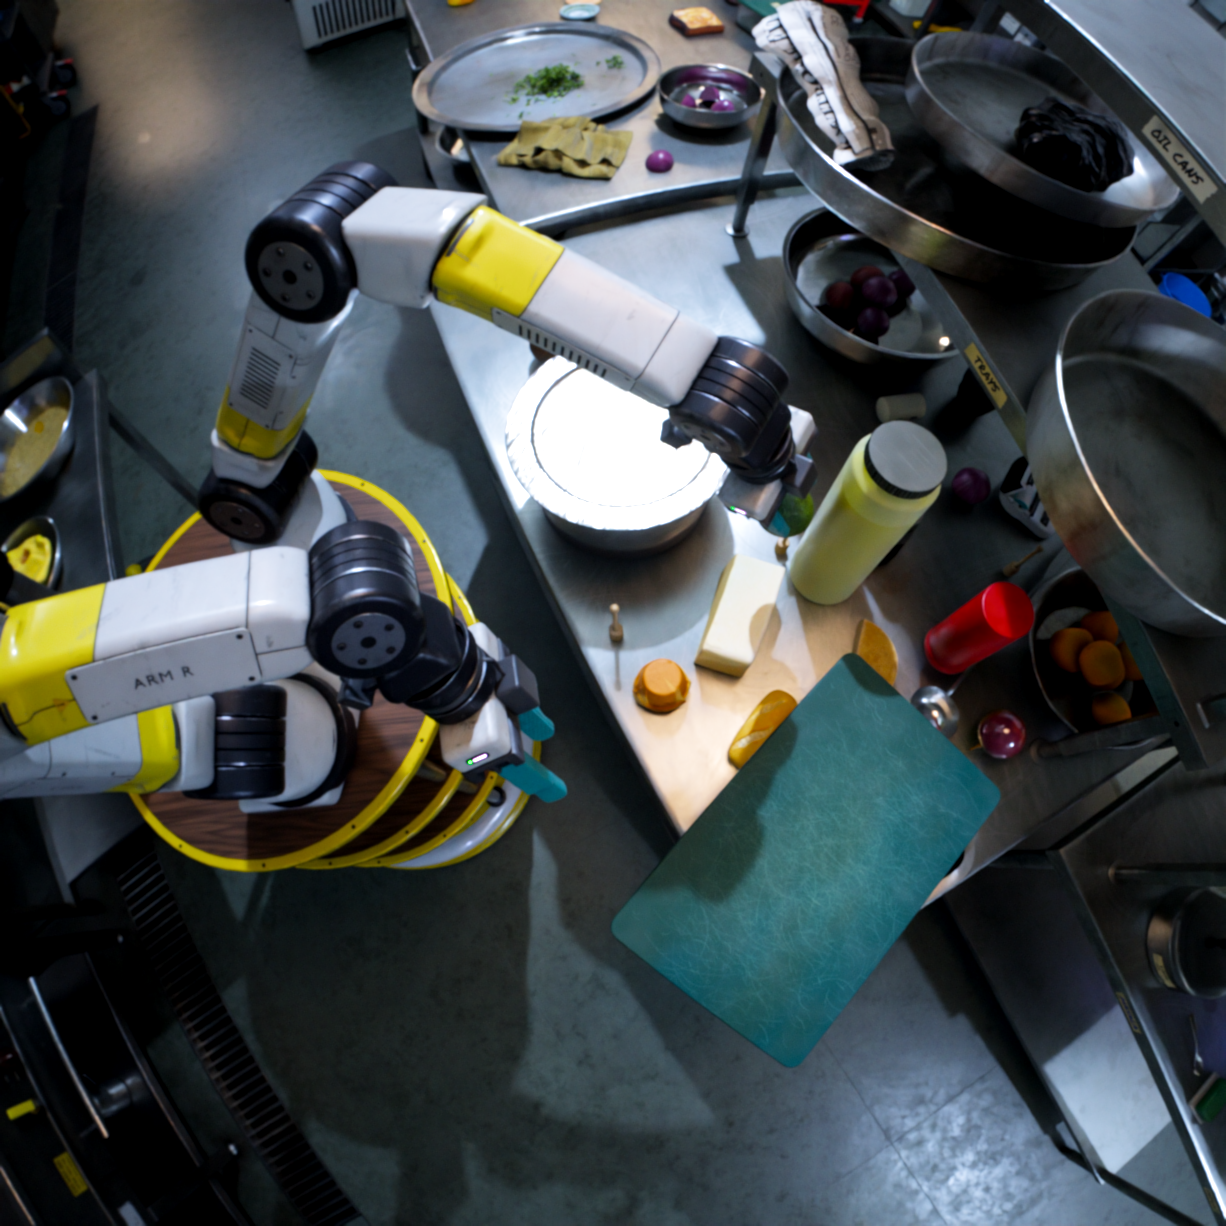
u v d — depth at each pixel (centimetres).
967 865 95.9
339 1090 136.2
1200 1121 120.9
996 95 67.8
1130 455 76.7
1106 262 70.0
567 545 88.4
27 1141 54.1
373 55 132.2
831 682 88.5
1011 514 113.6
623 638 90.7
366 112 135.9
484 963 153.8
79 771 28.8
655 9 91.3
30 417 47.6
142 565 94.9
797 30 49.6
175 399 119.9
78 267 90.9
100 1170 70.9
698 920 80.5
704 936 80.6
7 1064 56.0
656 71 88.9
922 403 105.4
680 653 93.5
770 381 44.5
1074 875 114.0
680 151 92.8
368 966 142.6
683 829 92.2
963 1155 196.0
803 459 58.7
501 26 77.8
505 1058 153.5
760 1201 173.4
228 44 97.6
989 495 113.7
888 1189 186.8
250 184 120.4
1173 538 77.9
